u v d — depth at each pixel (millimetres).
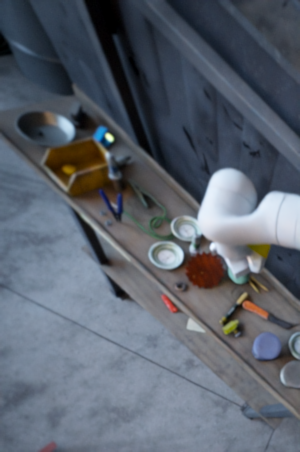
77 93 906
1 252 1384
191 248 829
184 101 653
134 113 806
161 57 595
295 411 832
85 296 1467
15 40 1577
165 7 448
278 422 1276
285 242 365
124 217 840
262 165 623
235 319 869
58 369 1311
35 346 1306
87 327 1420
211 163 777
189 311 810
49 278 1429
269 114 460
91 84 930
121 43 656
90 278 1508
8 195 1488
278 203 345
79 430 1263
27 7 1439
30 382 1253
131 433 1337
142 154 912
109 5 588
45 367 1294
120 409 1354
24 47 1594
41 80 1747
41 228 1497
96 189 835
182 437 1418
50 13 781
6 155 1556
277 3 417
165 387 1468
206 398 1530
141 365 1459
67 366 1329
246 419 1577
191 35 451
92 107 907
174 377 1503
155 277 813
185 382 1516
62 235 1527
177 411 1450
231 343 836
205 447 1444
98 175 807
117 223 824
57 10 744
